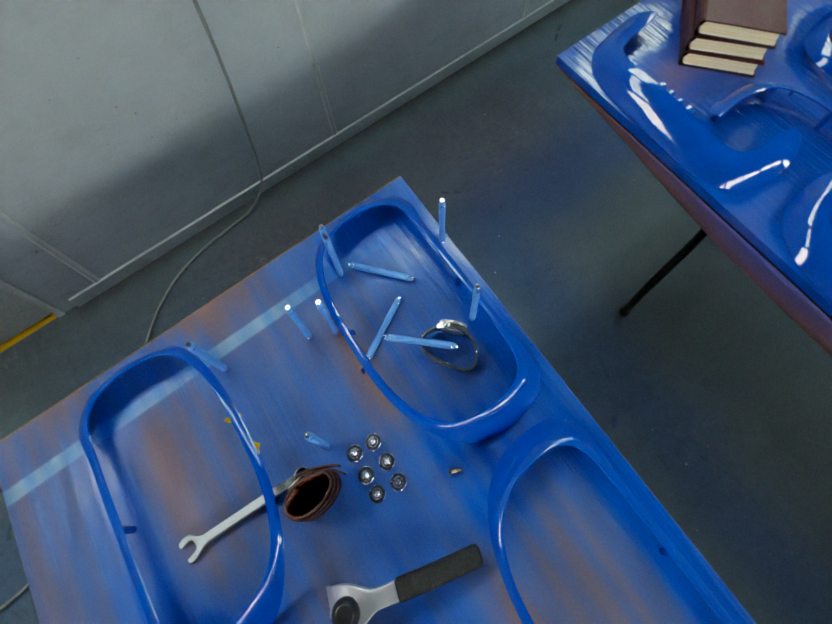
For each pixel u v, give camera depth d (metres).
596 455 0.645
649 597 0.607
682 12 0.984
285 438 0.699
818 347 1.493
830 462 1.365
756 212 0.814
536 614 0.604
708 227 0.878
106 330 1.604
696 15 0.895
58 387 1.534
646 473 1.372
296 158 1.789
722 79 0.930
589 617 0.601
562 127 1.861
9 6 0.974
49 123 1.177
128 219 1.522
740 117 0.893
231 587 0.628
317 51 1.512
